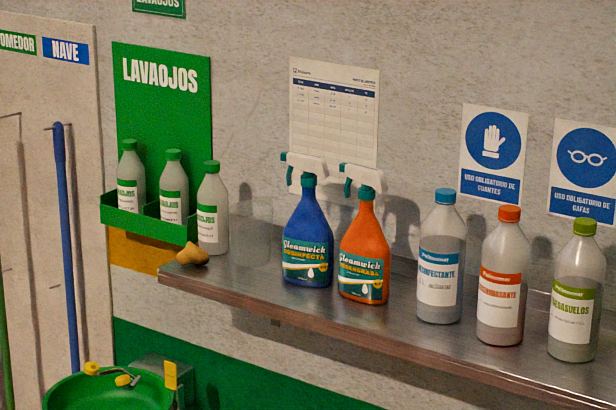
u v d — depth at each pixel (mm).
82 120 2609
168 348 2702
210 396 2671
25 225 2843
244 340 2550
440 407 2294
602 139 1918
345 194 2081
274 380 2536
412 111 2115
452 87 2052
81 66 2556
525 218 2051
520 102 1985
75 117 2619
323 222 2138
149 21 2415
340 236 2303
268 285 2187
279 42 2239
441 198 1965
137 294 2705
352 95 2177
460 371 1918
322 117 2234
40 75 2642
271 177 2358
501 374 1872
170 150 2432
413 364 2299
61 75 2602
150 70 2448
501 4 1949
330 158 2254
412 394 2325
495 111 2016
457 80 2042
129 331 2763
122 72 2498
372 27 2108
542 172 2003
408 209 2189
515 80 1978
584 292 1845
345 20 2137
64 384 2593
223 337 2585
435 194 1976
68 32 2546
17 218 2853
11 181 2821
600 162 1933
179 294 2623
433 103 2085
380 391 2371
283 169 2333
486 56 1995
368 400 2397
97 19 2499
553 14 1901
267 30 2247
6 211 2869
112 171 2622
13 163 2795
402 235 2216
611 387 1822
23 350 3010
